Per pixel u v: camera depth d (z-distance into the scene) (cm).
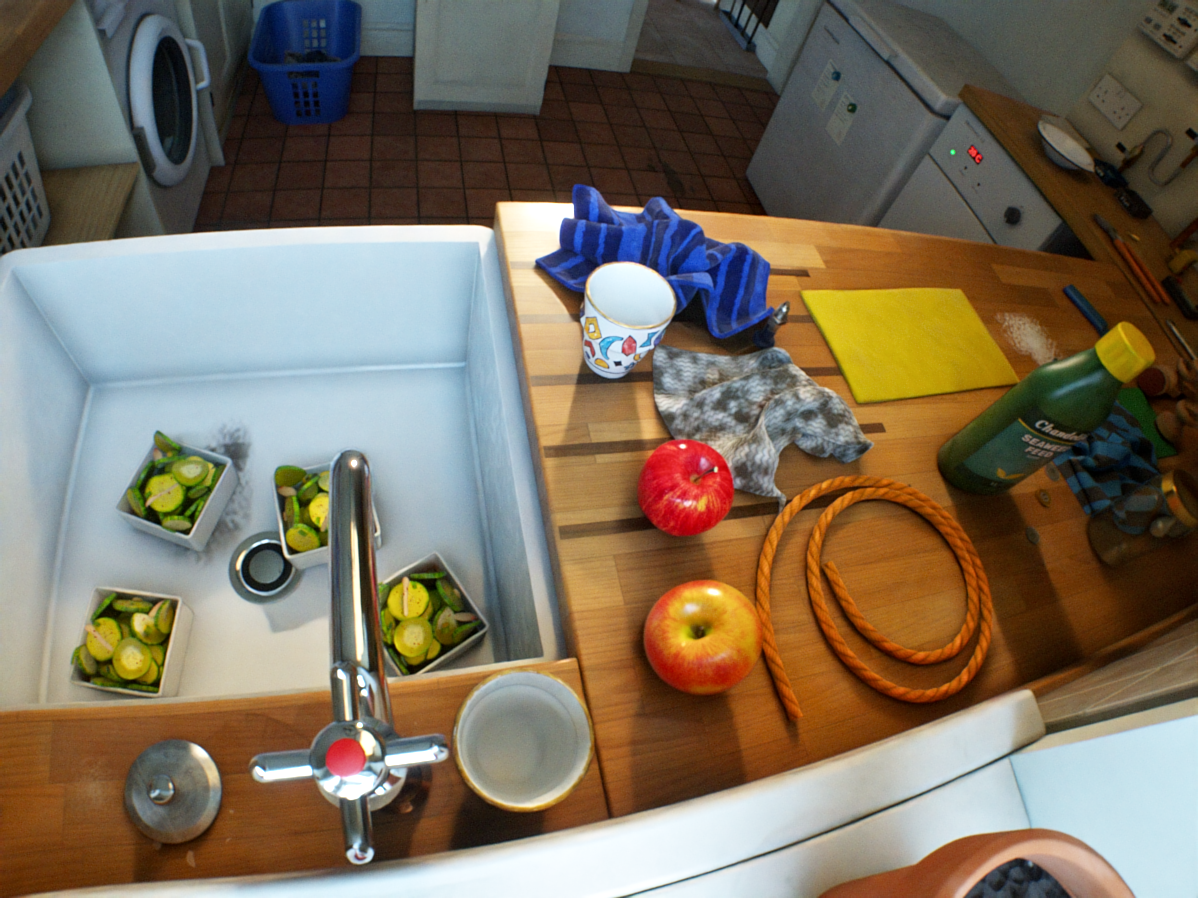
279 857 34.0
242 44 199.3
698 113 268.4
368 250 68.0
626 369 57.5
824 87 188.5
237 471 73.2
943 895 14.1
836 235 81.0
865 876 23.1
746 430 59.2
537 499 55.8
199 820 33.3
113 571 63.2
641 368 60.9
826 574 53.2
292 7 207.8
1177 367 81.9
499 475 65.0
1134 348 43.9
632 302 57.8
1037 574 59.4
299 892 18.7
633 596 48.9
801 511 56.6
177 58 139.6
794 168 210.5
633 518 52.3
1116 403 77.5
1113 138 134.5
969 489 61.8
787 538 54.8
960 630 53.9
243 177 187.8
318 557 67.7
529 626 54.2
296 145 200.9
